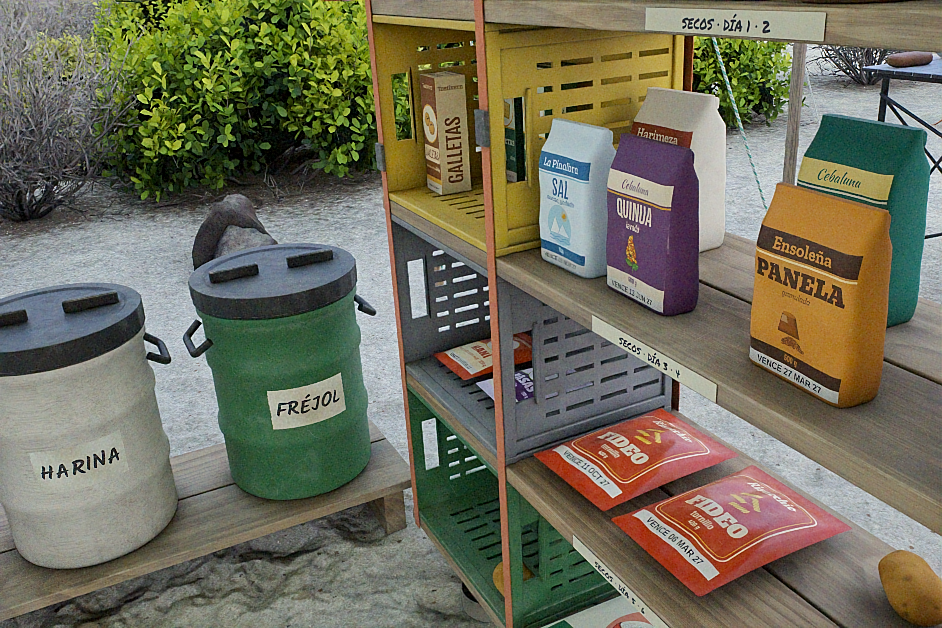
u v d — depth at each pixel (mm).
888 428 692
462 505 1714
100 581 1562
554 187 1059
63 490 1518
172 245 3909
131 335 1534
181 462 1920
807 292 727
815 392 740
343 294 1663
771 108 5463
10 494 1540
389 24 1373
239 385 1662
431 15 1156
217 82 4219
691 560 998
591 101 1140
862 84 6981
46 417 1464
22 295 1653
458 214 1310
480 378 1511
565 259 1074
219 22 4321
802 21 610
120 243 3987
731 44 5529
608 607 1333
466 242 1217
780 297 756
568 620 1324
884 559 958
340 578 1706
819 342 723
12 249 3998
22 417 1459
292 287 1619
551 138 1067
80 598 1695
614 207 966
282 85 4389
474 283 1600
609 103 1345
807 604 966
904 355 810
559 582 1403
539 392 1249
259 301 1569
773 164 4675
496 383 1221
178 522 1709
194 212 4436
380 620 1590
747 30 658
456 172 1417
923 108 5916
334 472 1758
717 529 1026
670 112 1089
